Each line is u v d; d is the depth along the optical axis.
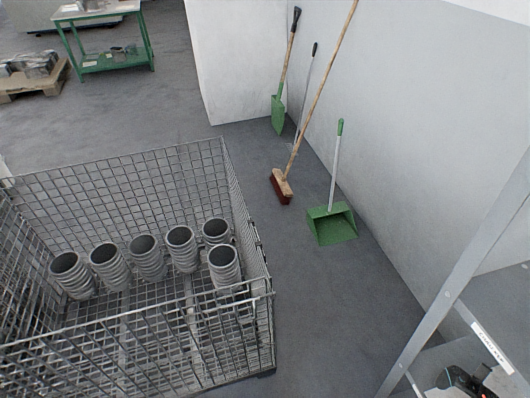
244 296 1.643
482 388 0.884
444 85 1.241
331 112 2.297
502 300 0.671
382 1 1.487
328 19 2.033
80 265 1.568
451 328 1.512
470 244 0.610
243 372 1.372
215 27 2.625
